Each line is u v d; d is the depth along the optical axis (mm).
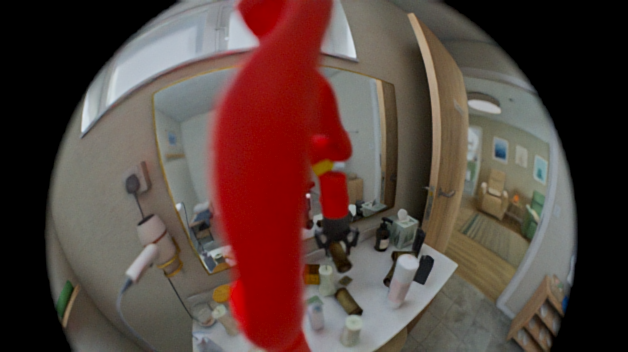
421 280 511
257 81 71
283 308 155
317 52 78
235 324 434
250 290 132
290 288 153
